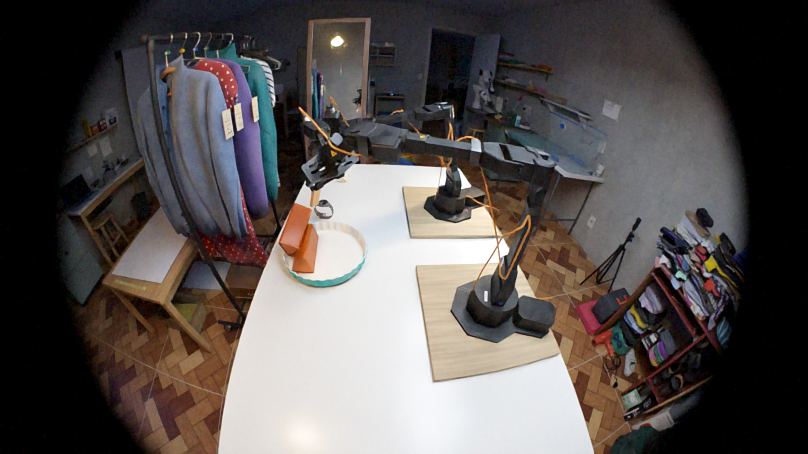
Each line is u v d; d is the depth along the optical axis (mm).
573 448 287
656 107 992
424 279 712
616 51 1206
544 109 2515
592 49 1490
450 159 891
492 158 366
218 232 820
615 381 923
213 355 979
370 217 970
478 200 1057
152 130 505
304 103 1579
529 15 2278
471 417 404
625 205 1495
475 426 385
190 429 565
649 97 1033
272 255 751
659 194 1116
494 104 3129
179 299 1157
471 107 3515
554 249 2016
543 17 2026
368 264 766
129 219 1608
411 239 882
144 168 1817
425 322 595
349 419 389
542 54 2299
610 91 1452
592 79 1635
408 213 983
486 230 932
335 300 643
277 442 310
